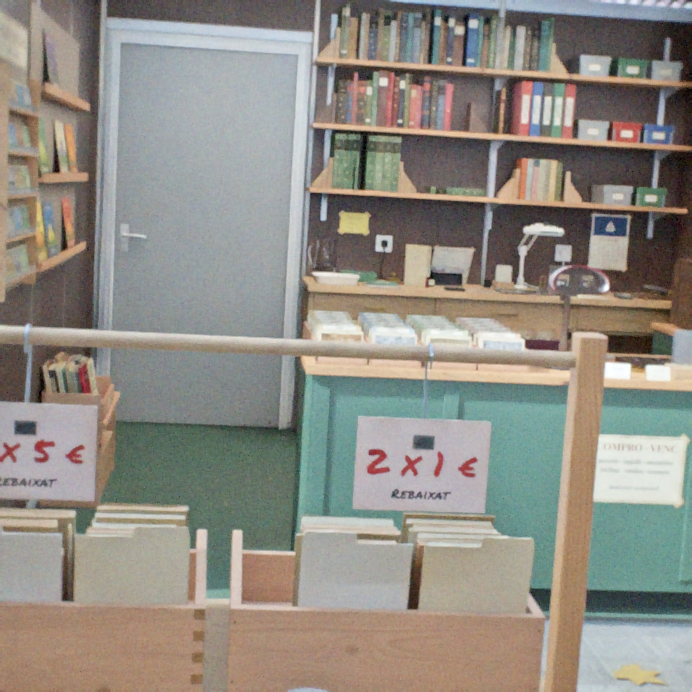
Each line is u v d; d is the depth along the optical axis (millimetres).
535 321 6430
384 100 6454
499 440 4019
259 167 6687
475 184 6815
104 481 5301
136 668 1550
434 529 1742
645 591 4171
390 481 1397
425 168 6777
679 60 6831
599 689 3528
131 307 6724
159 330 6755
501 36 6494
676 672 3689
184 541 1532
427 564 1568
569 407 1410
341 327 4025
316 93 6665
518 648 1591
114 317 6722
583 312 6448
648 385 4011
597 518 4088
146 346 1343
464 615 1580
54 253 4971
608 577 4120
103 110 6580
